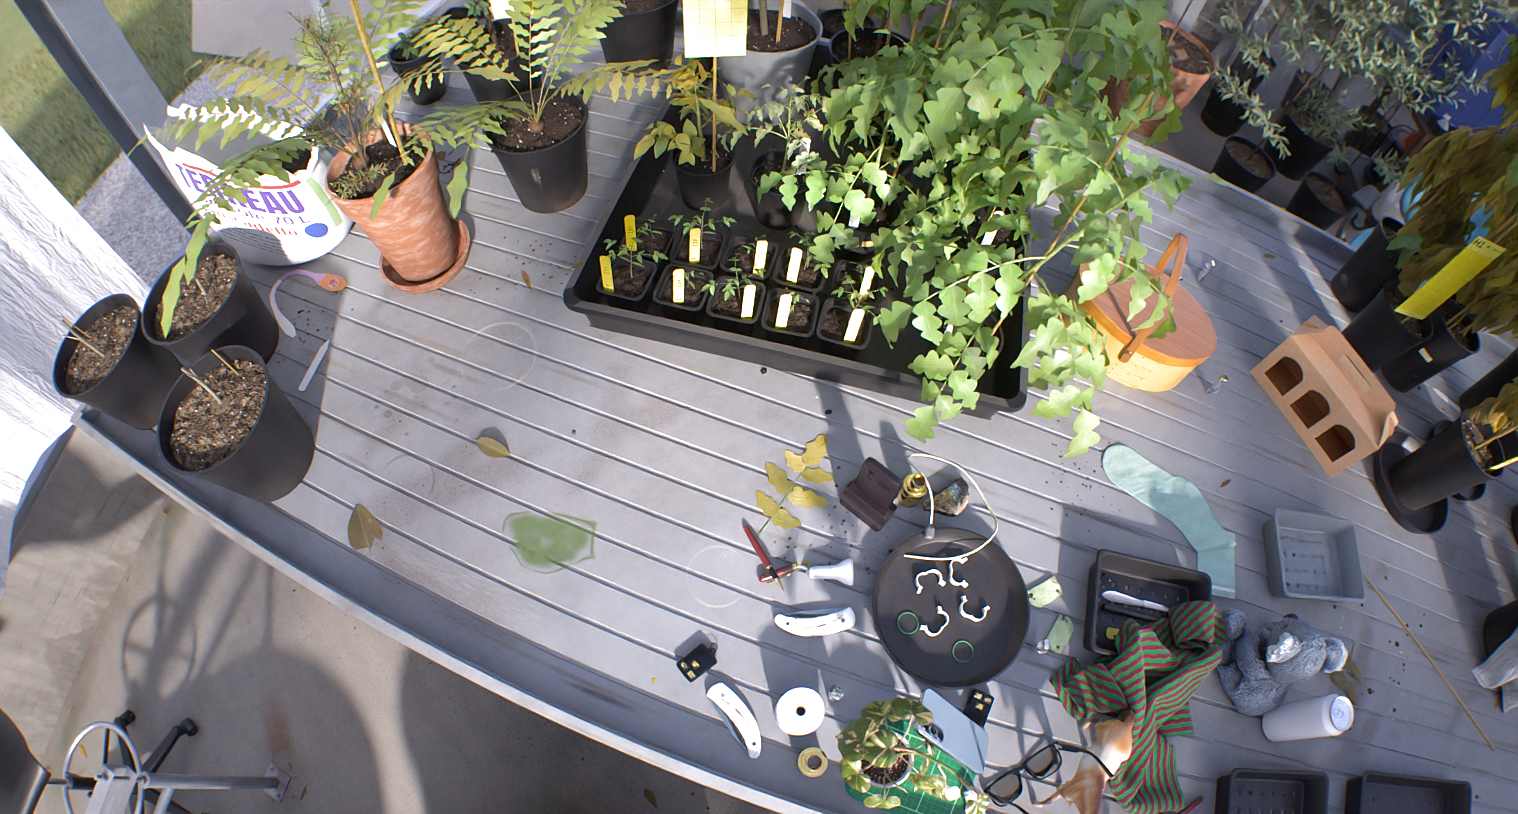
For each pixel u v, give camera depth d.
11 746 0.854
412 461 1.048
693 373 1.152
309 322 1.162
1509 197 0.756
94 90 1.137
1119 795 0.839
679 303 1.124
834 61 1.299
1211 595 0.954
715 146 1.176
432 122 0.944
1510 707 0.871
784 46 1.281
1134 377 1.157
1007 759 0.890
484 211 1.300
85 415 1.006
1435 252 0.959
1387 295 1.102
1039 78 0.713
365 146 1.040
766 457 1.086
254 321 1.043
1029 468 1.101
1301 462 1.137
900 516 1.052
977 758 0.863
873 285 1.163
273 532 0.974
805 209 1.328
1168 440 1.141
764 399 1.136
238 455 0.836
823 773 0.876
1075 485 1.091
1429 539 1.072
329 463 1.036
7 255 0.931
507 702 1.572
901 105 0.862
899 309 0.838
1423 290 0.948
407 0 0.949
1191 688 0.890
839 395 1.143
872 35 1.364
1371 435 1.008
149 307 0.944
